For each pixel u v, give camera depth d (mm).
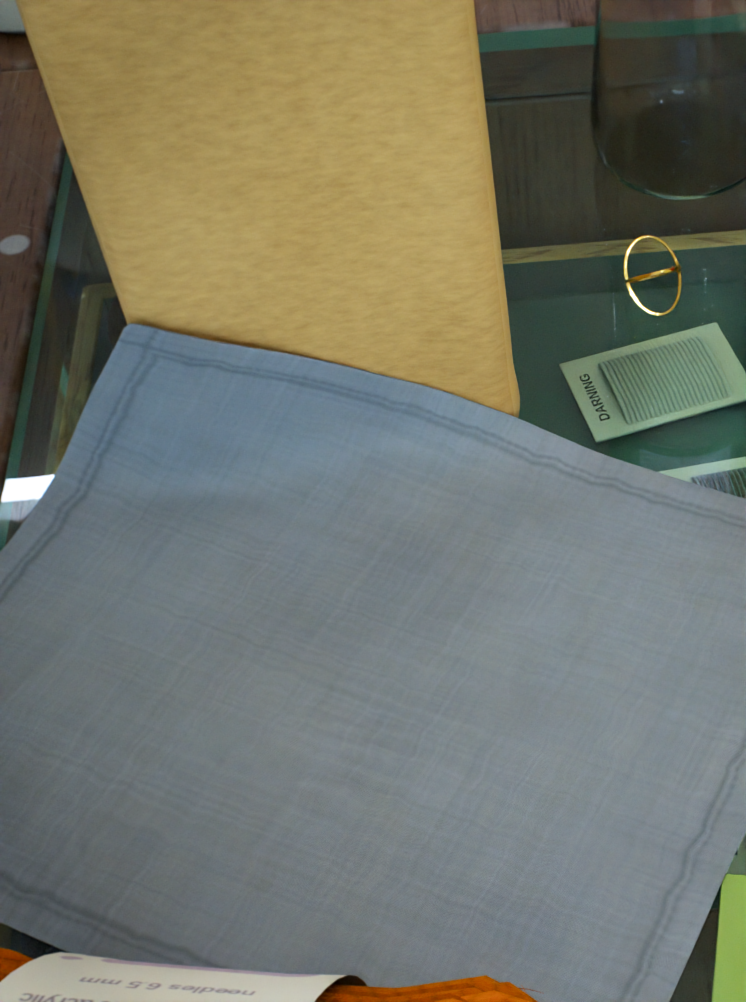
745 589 481
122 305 459
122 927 414
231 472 504
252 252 449
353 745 448
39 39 390
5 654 467
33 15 384
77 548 492
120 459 500
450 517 501
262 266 453
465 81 422
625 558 491
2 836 430
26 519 496
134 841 429
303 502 504
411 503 504
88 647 469
